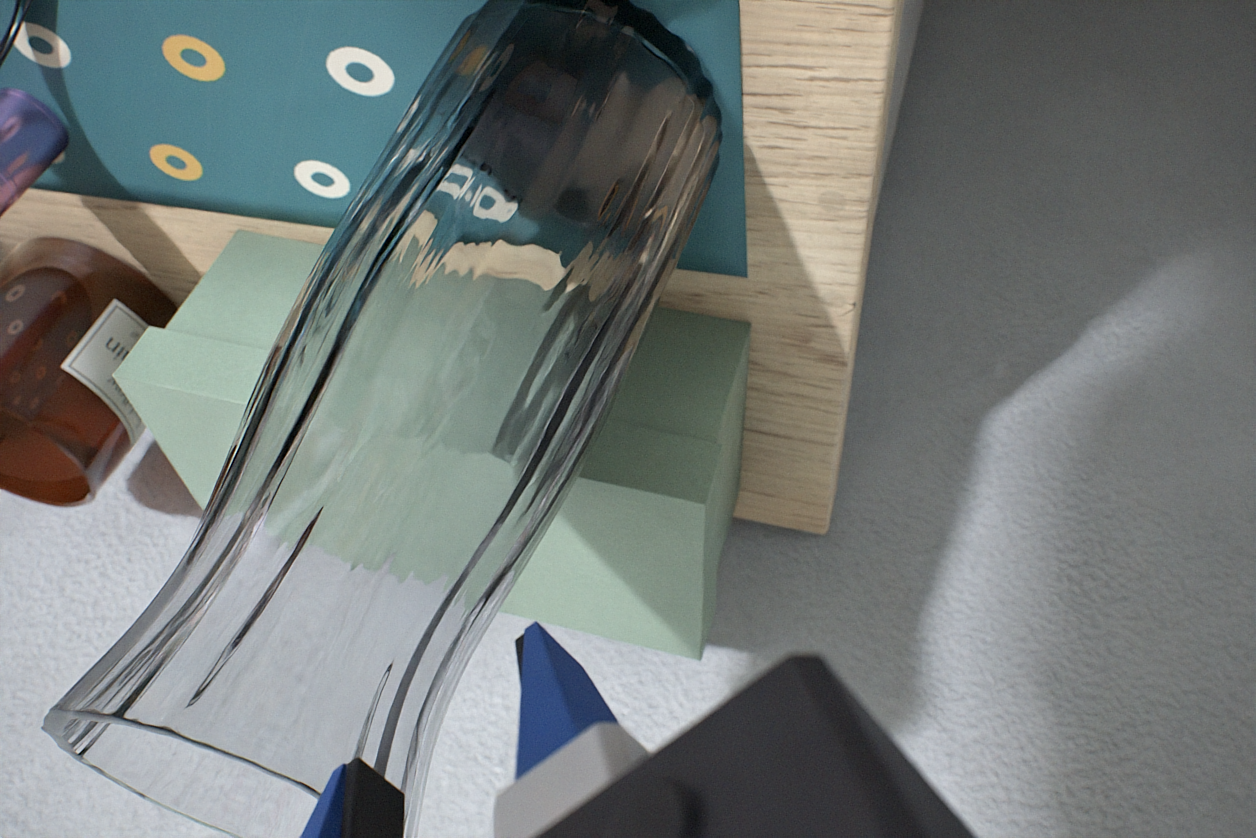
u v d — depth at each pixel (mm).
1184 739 397
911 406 502
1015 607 435
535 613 398
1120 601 433
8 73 358
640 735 412
